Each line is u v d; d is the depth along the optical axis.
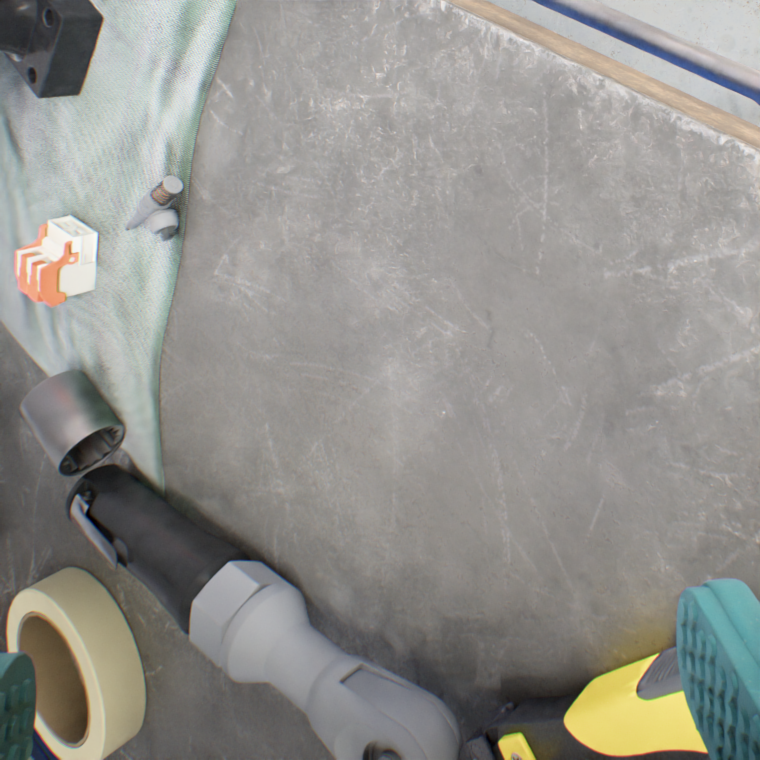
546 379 0.301
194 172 0.396
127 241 0.431
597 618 0.302
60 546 0.513
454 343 0.322
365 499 0.360
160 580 0.389
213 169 0.388
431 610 0.347
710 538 0.273
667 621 0.286
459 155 0.310
